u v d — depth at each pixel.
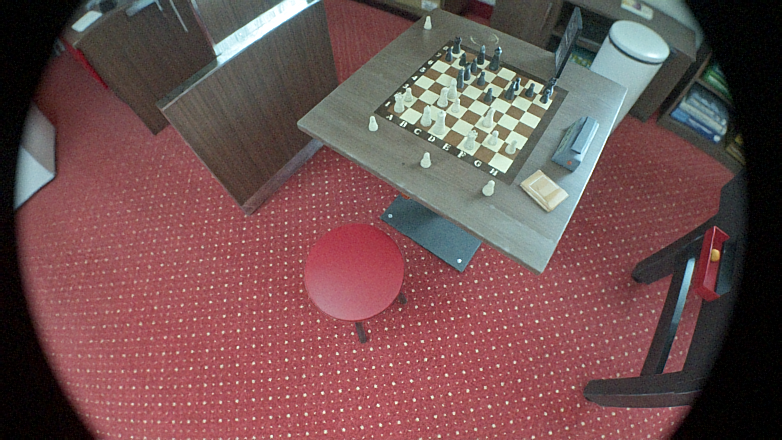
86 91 2.271
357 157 0.896
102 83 1.982
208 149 1.223
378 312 0.952
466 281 1.439
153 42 1.644
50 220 1.689
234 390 1.252
